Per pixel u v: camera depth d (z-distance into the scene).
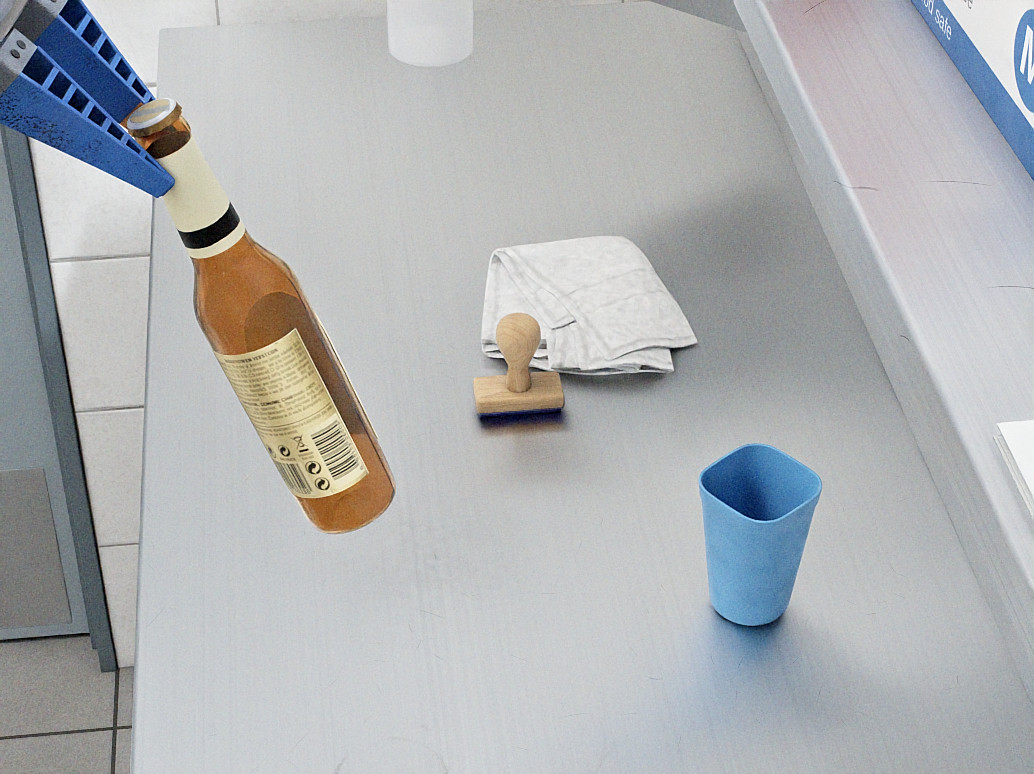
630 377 1.470
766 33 0.795
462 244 1.608
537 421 1.429
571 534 1.335
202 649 1.250
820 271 1.578
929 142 0.721
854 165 0.708
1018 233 0.674
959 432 0.592
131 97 0.887
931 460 1.377
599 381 1.466
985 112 0.738
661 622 1.269
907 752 1.183
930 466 1.380
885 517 1.348
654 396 1.452
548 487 1.372
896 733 1.195
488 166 1.701
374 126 1.754
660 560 1.315
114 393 2.235
